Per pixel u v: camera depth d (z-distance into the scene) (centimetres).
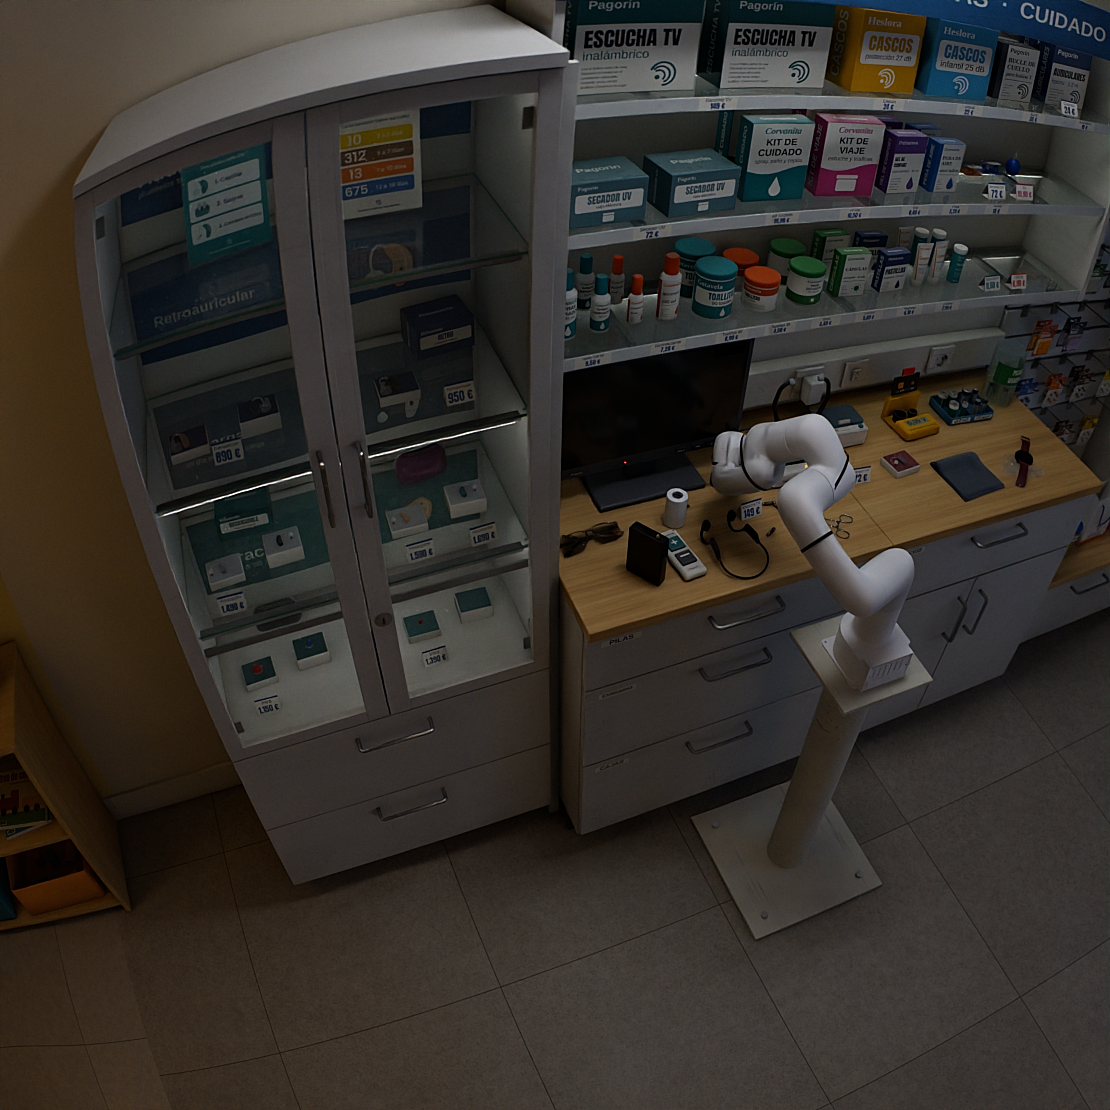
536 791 239.4
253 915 223.7
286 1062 198.7
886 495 217.8
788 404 237.2
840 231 195.8
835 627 197.7
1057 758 284.8
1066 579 281.4
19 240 112.8
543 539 177.0
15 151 96.0
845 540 206.1
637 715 212.2
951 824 265.9
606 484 207.9
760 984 229.4
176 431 150.8
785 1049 218.2
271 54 115.8
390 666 182.3
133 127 97.5
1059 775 280.6
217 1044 197.4
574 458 196.6
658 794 243.8
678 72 140.4
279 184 105.9
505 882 240.9
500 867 243.6
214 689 163.9
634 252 185.8
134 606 190.9
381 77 100.5
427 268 133.6
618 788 232.2
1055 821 269.2
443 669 201.2
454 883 238.9
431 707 196.9
